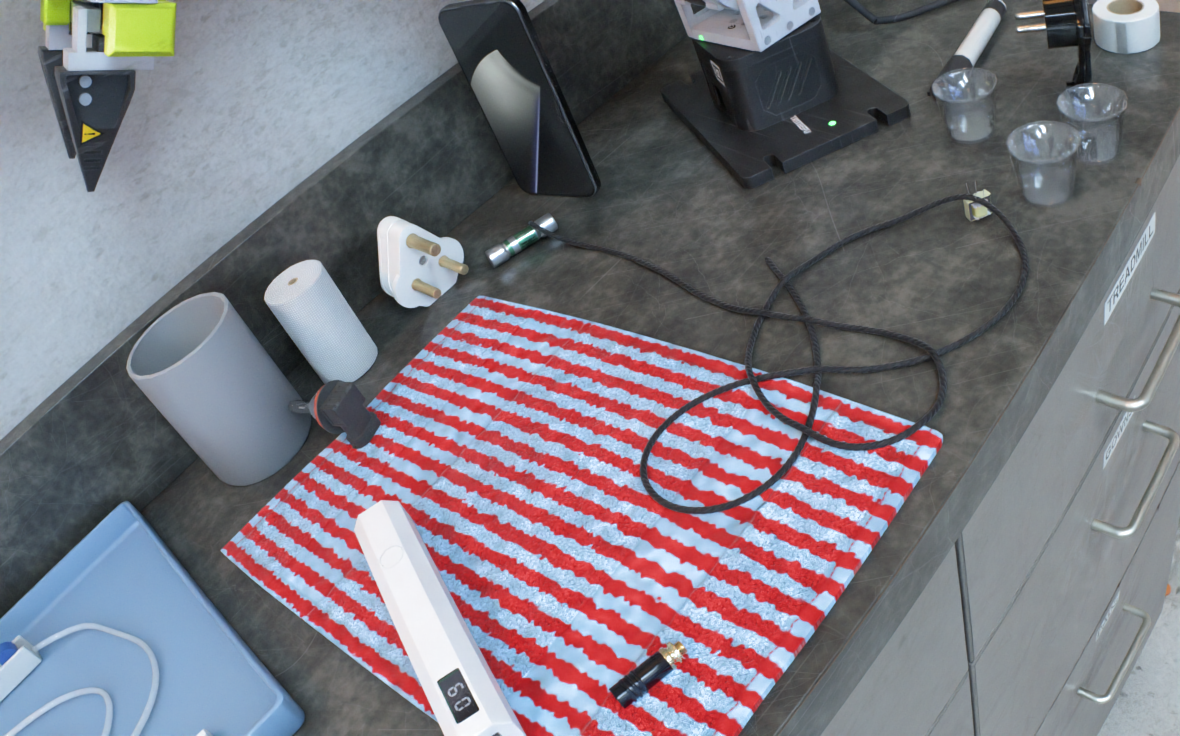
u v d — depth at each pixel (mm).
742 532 410
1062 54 598
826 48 622
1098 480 593
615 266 602
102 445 569
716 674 363
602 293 585
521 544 453
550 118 636
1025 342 431
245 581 511
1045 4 513
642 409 491
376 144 651
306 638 462
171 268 591
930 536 387
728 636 374
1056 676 687
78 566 563
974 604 471
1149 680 1090
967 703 522
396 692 418
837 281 514
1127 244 490
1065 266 456
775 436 443
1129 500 691
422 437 540
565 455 487
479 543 463
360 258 668
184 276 599
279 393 568
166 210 578
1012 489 461
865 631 368
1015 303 452
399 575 427
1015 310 448
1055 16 511
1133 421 625
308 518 524
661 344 523
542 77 611
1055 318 434
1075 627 681
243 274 609
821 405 446
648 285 574
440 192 699
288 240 625
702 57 656
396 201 675
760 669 358
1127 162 495
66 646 520
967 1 700
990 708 566
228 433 546
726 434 456
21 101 495
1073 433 516
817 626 366
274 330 636
